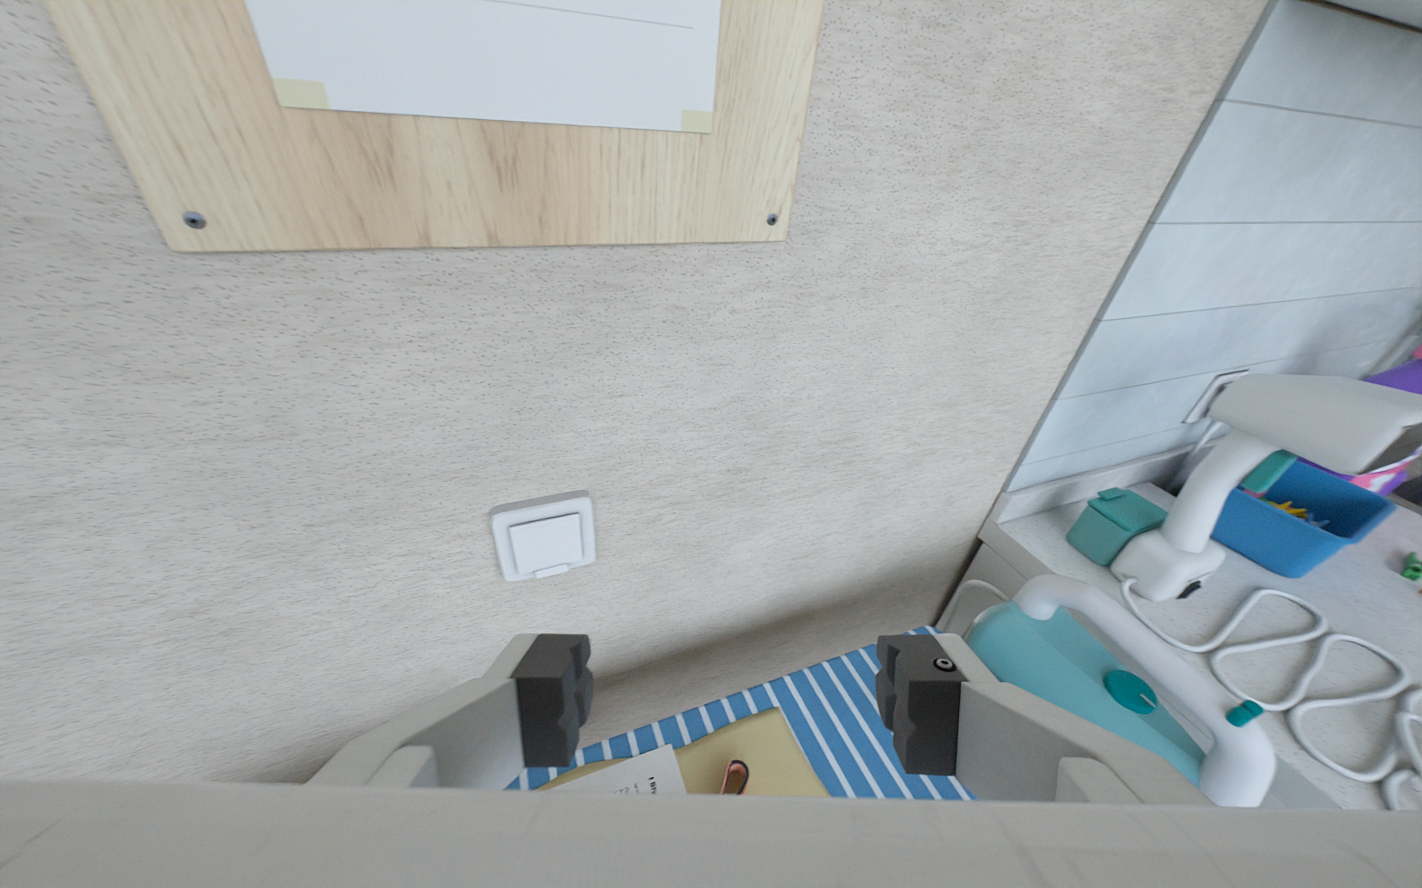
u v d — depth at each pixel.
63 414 0.261
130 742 0.392
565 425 0.376
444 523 0.385
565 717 0.089
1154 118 0.419
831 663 0.529
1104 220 0.466
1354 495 0.695
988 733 0.076
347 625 0.406
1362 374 0.942
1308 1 0.410
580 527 0.423
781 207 0.331
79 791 0.054
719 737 0.458
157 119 0.209
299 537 0.348
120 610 0.330
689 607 0.570
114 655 0.346
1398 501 0.814
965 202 0.397
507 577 0.424
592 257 0.315
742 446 0.457
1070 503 0.751
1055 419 0.620
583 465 0.403
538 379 0.348
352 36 0.215
